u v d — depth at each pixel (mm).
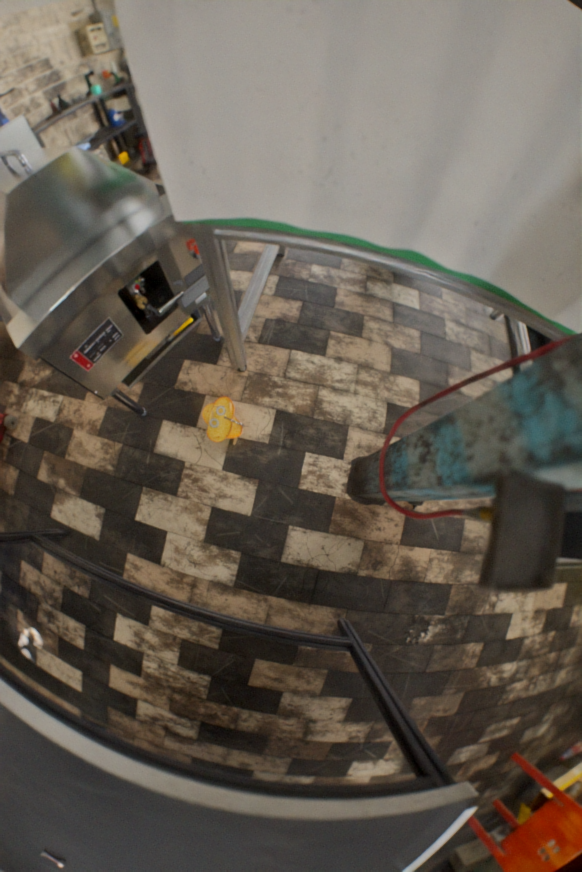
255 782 182
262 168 314
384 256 449
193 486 1044
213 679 841
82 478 1047
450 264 384
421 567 956
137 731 736
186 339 1206
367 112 192
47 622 868
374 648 873
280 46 121
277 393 1137
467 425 385
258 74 163
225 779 180
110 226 483
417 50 90
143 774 149
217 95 196
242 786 175
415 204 307
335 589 944
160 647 874
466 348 1203
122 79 1036
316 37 103
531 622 844
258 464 1065
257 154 291
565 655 751
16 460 1063
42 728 147
